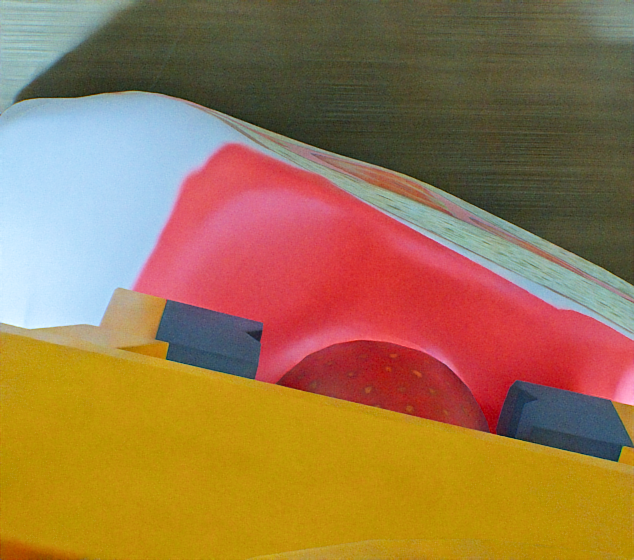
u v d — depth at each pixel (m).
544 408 0.168
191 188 0.189
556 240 0.247
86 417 0.111
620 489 0.121
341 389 0.166
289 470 0.110
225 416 0.116
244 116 0.243
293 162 0.190
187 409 0.116
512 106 0.243
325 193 0.180
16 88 0.242
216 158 0.189
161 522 0.098
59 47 0.241
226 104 0.243
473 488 0.114
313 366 0.172
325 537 0.102
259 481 0.107
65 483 0.100
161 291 0.187
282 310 0.181
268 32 0.241
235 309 0.183
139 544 0.095
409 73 0.242
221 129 0.193
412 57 0.242
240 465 0.109
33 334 0.124
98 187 0.200
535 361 0.182
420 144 0.244
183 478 0.105
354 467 0.113
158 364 0.124
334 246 0.179
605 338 0.184
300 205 0.180
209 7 0.240
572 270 0.224
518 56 0.242
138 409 0.114
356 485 0.110
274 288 0.181
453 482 0.115
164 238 0.189
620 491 0.120
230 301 0.183
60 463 0.103
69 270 0.204
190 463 0.107
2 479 0.099
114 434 0.109
